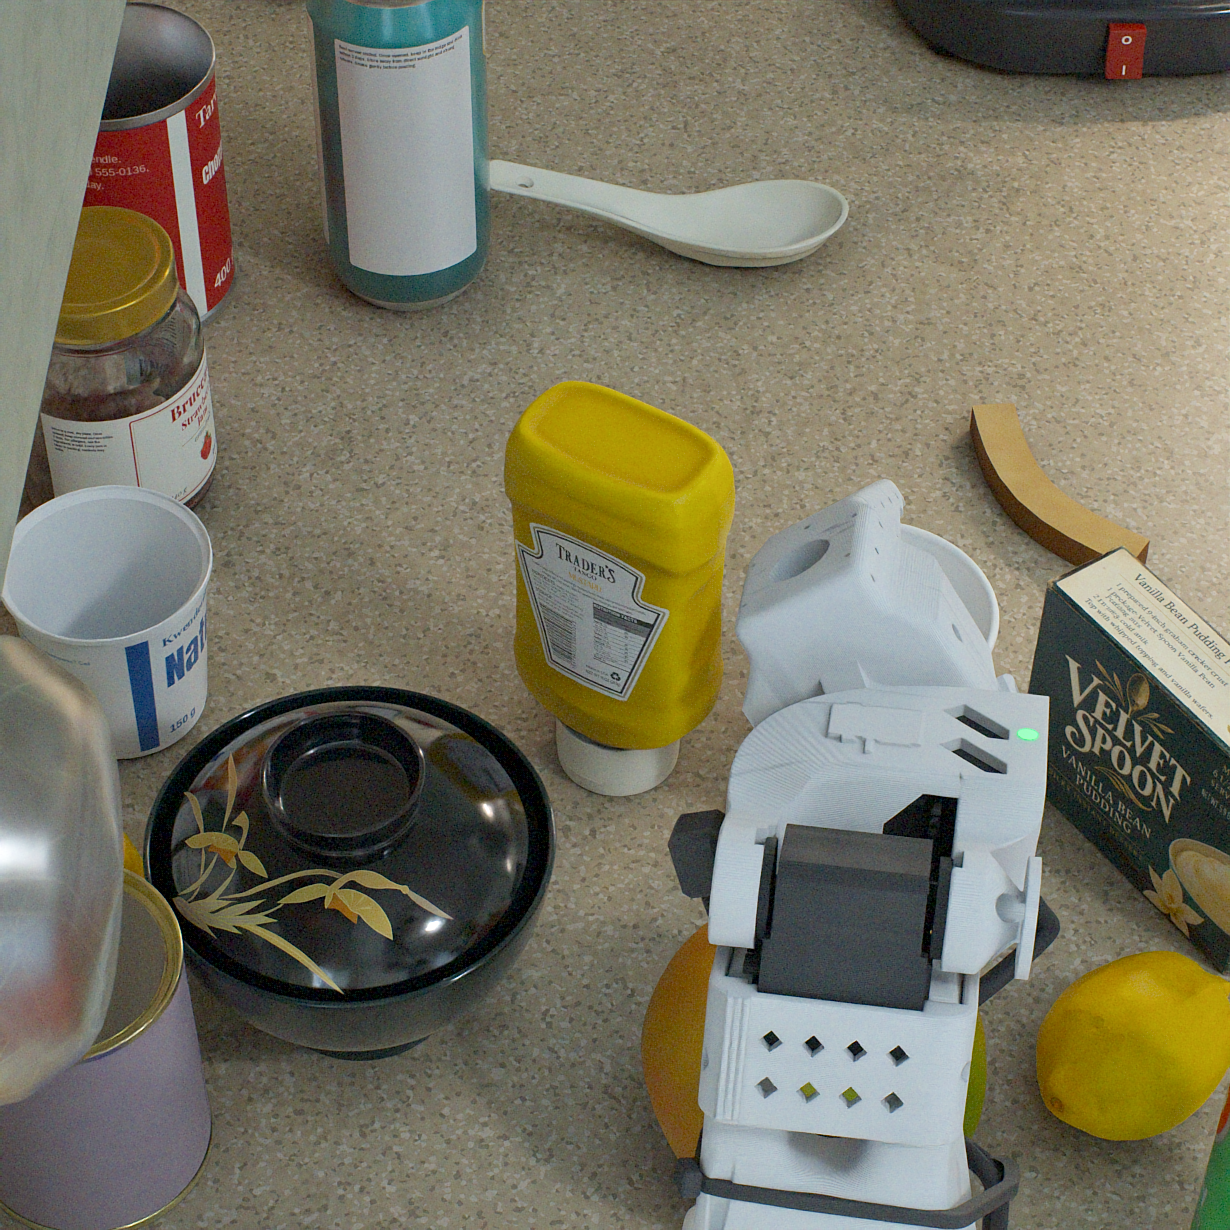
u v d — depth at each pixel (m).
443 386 1.186
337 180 1.172
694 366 1.194
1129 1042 0.918
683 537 0.945
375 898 0.904
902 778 0.620
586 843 1.034
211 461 1.135
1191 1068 0.922
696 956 0.901
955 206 1.261
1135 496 1.147
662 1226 0.932
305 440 1.166
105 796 0.226
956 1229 0.617
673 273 1.232
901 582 0.660
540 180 1.226
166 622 1.008
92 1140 0.892
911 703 0.643
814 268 1.234
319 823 0.917
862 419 1.174
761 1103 0.604
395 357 1.198
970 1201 0.621
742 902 0.596
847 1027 0.597
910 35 1.342
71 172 0.384
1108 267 1.236
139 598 1.080
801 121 1.299
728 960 0.614
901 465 1.157
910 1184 0.615
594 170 1.276
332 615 1.105
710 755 1.060
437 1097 0.964
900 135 1.293
